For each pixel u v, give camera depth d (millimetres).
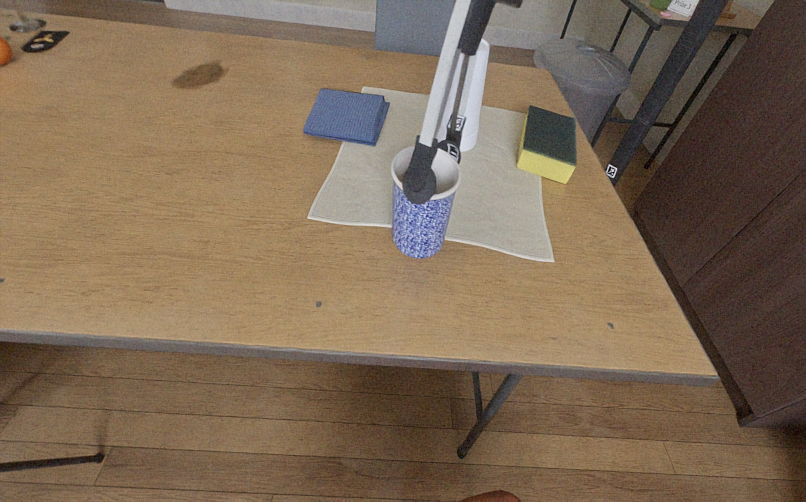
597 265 472
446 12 1197
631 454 1025
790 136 990
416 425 1021
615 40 2304
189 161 530
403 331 385
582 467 992
